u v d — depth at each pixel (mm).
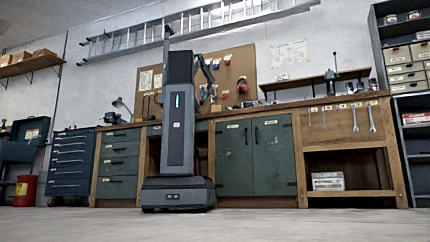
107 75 4106
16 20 4489
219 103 3224
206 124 2580
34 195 3651
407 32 2641
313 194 2094
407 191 2092
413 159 2196
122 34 4124
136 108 3674
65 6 4177
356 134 2084
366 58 2784
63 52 4630
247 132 2410
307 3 2984
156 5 4080
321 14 3078
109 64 4147
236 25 3346
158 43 3716
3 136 4648
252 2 3361
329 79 2529
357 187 2489
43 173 3496
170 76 2121
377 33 2539
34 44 4999
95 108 4033
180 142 1959
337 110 2178
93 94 4119
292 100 2963
